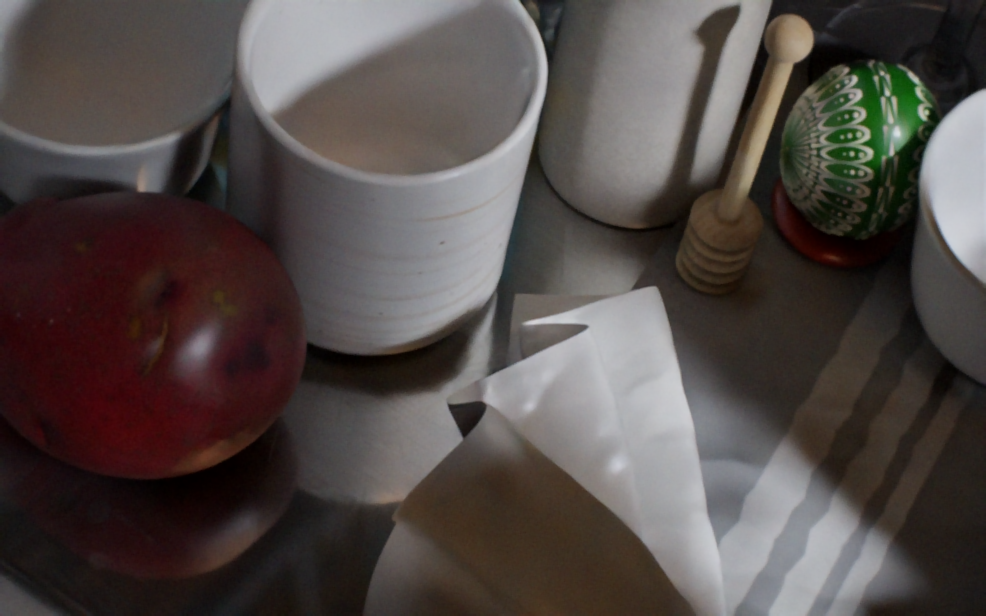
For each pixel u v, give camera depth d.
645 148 0.710
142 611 0.655
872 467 0.706
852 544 0.691
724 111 0.708
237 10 0.697
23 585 0.658
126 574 0.661
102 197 0.652
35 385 0.636
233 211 0.683
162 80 0.738
